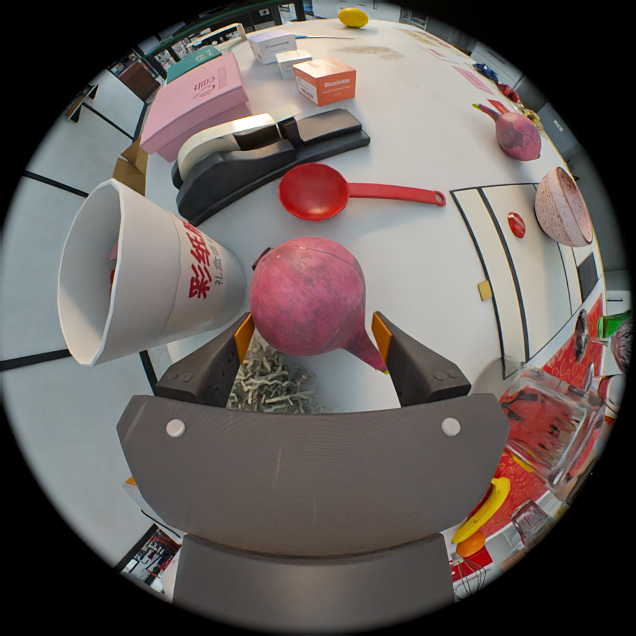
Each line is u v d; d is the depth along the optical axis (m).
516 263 0.141
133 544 0.266
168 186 0.176
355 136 0.144
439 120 0.142
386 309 0.161
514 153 0.112
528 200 0.132
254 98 0.162
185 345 0.180
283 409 0.151
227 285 0.133
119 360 0.886
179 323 0.094
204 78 0.108
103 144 0.679
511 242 0.141
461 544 0.137
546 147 0.108
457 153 0.144
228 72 0.105
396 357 0.092
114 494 0.412
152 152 0.140
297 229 0.165
